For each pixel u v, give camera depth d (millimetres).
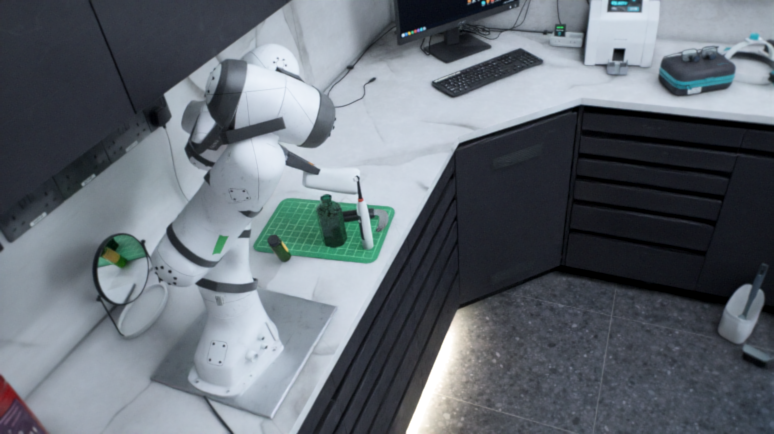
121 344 1432
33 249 1289
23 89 838
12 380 1294
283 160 1003
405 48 2612
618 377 2335
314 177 1493
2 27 797
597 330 2520
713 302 2580
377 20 2714
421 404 2320
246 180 974
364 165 1933
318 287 1522
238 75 938
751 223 2223
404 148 1990
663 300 2614
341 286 1517
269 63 1038
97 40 938
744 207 2195
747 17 2289
